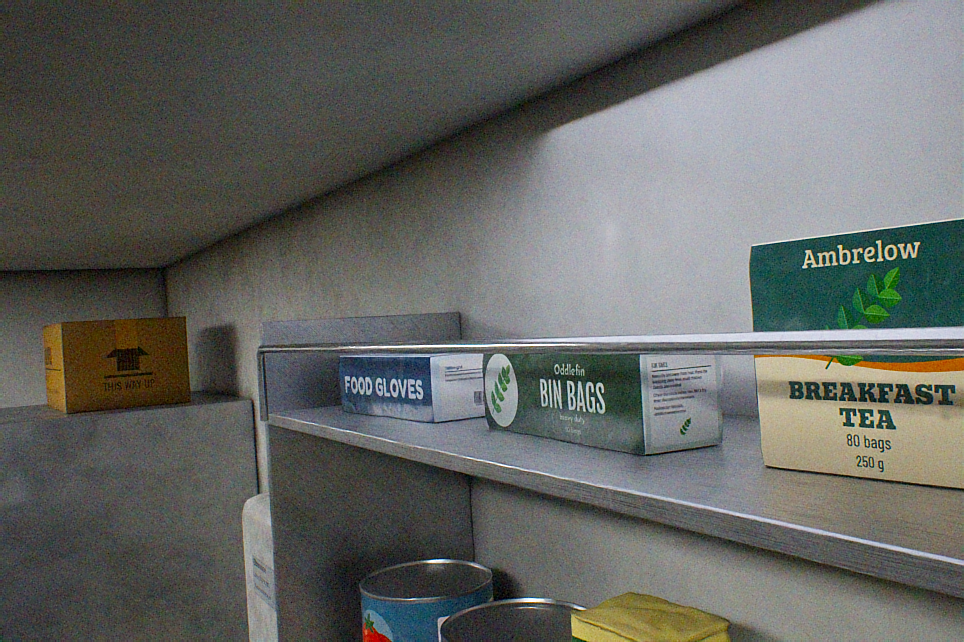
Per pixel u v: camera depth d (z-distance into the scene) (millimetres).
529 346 518
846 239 459
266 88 897
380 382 921
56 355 2085
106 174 1300
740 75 739
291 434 1066
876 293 446
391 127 1106
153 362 2101
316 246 1674
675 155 812
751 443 598
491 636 820
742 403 756
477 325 1150
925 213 602
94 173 1287
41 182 1332
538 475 541
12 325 2785
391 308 1386
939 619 609
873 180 636
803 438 485
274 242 1906
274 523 1052
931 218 599
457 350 598
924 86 598
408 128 1117
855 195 649
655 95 831
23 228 1827
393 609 942
